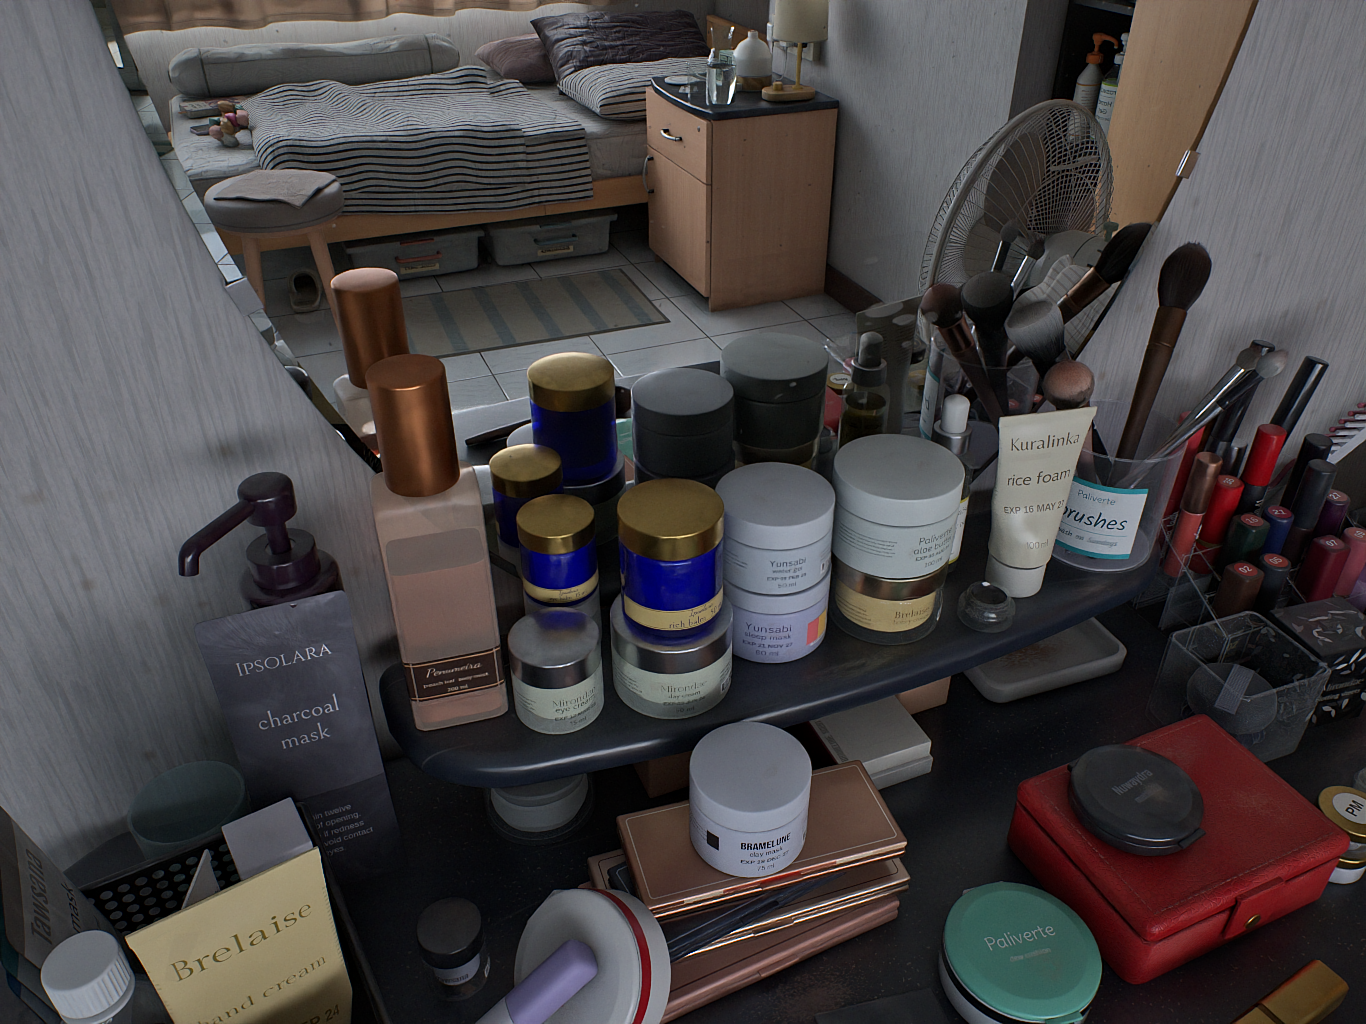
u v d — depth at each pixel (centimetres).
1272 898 53.4
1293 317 80.9
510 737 55.9
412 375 46.3
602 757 55.9
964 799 63.5
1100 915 53.8
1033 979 50.4
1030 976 50.5
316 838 50.8
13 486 50.4
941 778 64.8
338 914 54.1
